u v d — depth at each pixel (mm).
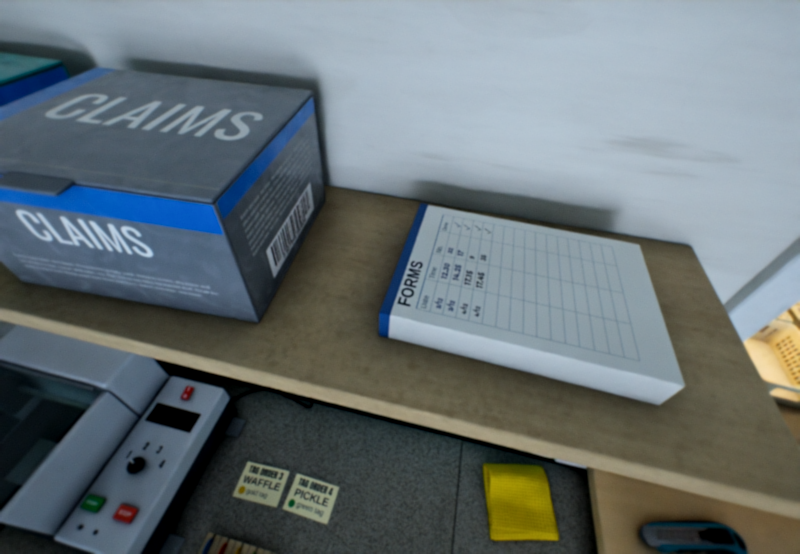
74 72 409
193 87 320
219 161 234
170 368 955
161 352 275
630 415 250
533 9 276
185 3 330
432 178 399
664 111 304
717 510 712
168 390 789
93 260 269
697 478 224
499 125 343
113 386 673
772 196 331
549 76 305
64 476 611
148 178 217
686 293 333
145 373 745
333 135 390
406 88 338
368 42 318
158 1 335
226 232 225
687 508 712
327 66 341
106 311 294
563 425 243
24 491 551
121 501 643
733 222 356
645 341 257
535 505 757
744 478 224
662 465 228
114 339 279
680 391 264
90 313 292
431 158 382
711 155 319
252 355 271
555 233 340
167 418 746
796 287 374
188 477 727
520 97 321
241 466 798
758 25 254
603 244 331
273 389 943
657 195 355
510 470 786
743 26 256
